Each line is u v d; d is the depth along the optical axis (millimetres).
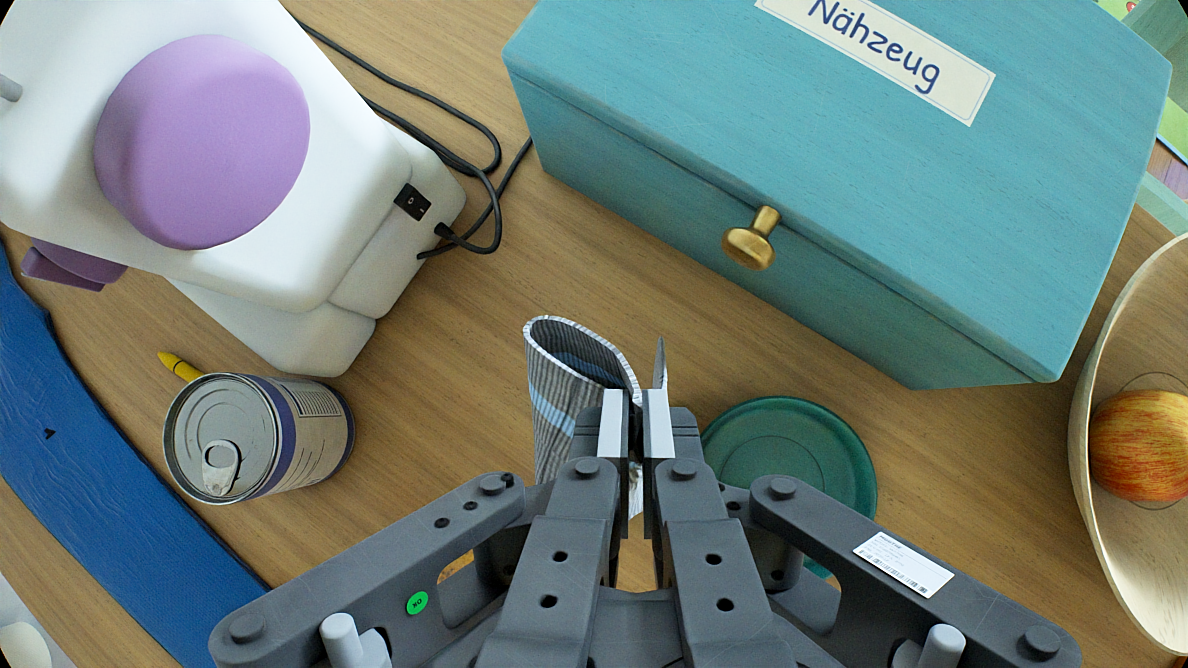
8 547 410
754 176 262
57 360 418
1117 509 353
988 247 252
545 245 414
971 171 256
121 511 397
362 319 377
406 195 322
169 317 424
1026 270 249
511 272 413
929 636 75
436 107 432
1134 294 311
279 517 401
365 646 85
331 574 90
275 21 189
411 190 322
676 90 269
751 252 254
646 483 125
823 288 314
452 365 407
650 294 405
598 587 86
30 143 141
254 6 177
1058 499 372
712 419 393
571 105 288
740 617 74
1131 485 316
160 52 151
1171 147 1133
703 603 77
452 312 412
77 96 145
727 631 72
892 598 84
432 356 409
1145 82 257
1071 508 371
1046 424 379
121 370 422
